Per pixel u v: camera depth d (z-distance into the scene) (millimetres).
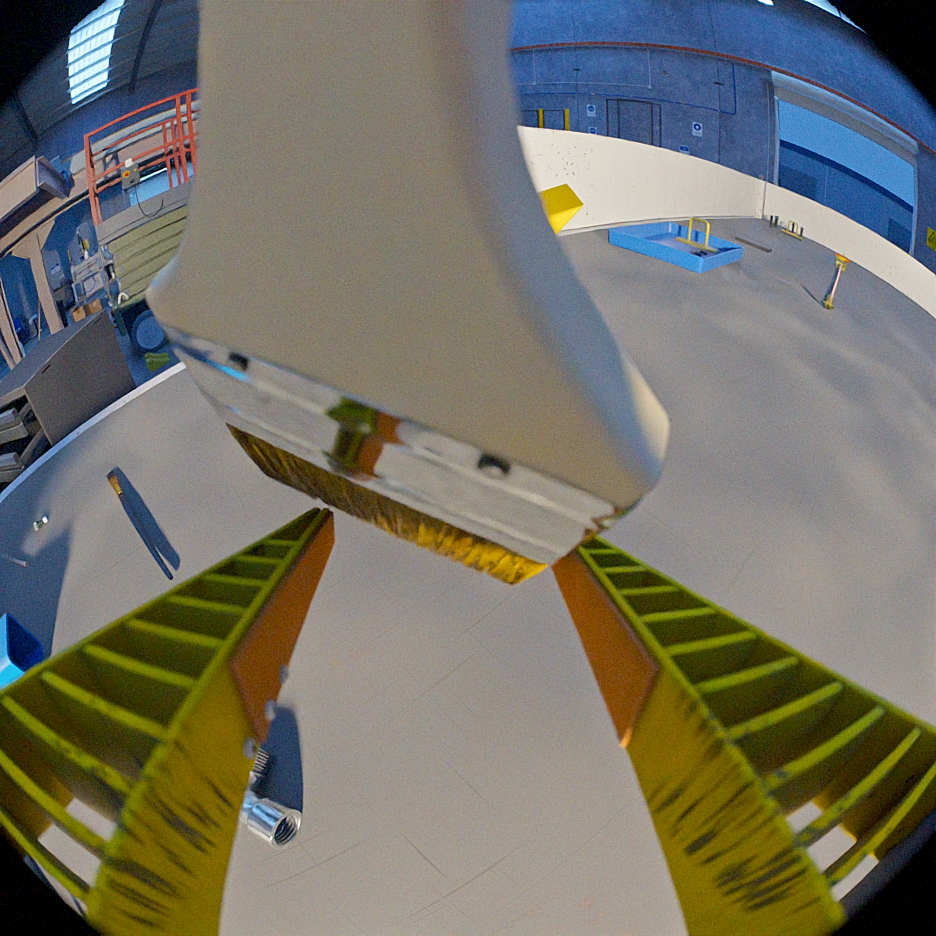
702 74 6151
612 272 632
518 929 98
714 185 1210
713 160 8009
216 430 366
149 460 341
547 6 7047
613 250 742
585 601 73
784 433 326
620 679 54
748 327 494
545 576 243
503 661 207
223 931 72
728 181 1279
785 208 1536
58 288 6382
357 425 54
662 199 1031
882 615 179
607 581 68
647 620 56
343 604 235
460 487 60
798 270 831
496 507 62
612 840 130
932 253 3862
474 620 225
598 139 745
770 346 455
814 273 851
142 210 2220
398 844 136
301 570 72
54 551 255
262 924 86
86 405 1211
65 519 285
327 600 236
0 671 116
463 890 117
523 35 8574
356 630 222
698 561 240
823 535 240
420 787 159
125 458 347
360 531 273
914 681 129
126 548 263
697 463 303
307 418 60
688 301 550
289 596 65
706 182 1158
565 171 748
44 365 931
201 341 50
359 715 186
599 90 8771
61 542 264
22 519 285
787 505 265
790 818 108
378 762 168
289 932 86
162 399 424
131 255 2441
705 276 655
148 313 2779
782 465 296
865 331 558
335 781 159
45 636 191
